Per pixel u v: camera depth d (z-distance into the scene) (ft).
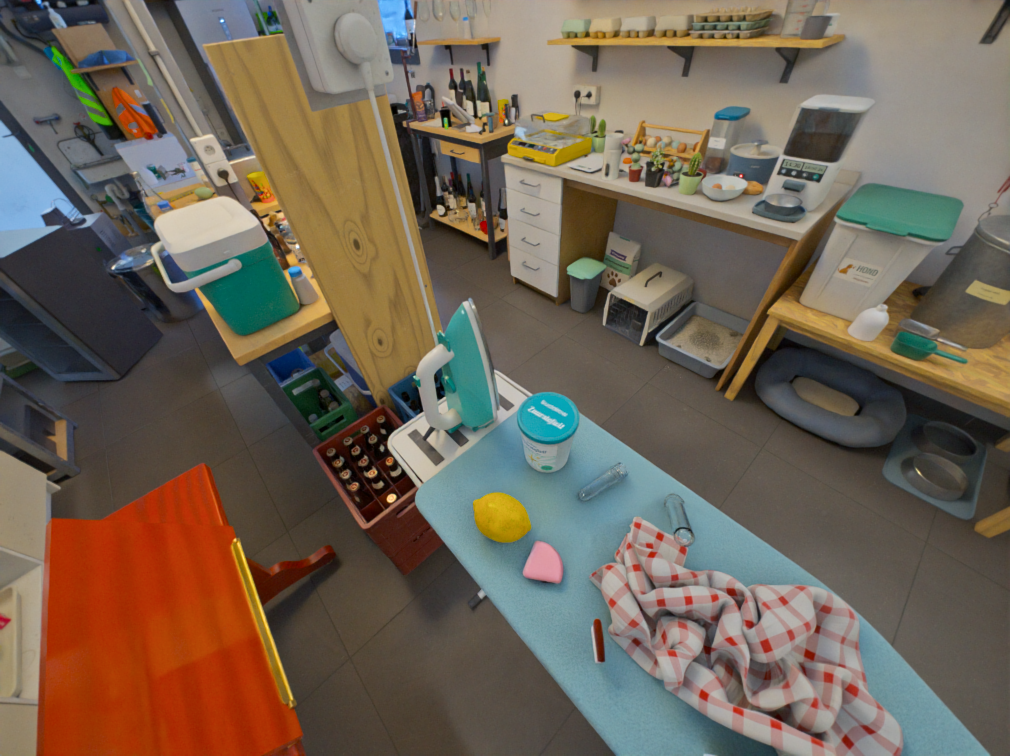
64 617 1.631
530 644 1.696
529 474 2.291
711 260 7.096
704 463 5.449
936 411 5.690
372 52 1.270
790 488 5.084
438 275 9.760
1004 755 3.196
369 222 3.447
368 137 3.073
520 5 7.184
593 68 6.805
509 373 7.053
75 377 7.720
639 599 1.630
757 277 6.641
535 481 2.255
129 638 1.737
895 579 4.228
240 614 2.218
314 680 4.001
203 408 7.017
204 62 11.343
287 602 4.566
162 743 1.512
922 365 4.070
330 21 1.209
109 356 7.554
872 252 4.089
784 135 5.336
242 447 6.299
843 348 4.597
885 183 4.828
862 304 4.439
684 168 5.292
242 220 3.057
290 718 1.928
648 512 2.071
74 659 1.539
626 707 1.514
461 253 10.507
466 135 8.138
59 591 1.697
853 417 5.333
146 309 9.738
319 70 1.279
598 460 2.322
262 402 7.009
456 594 4.495
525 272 8.522
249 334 3.538
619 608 1.621
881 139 4.646
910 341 4.206
